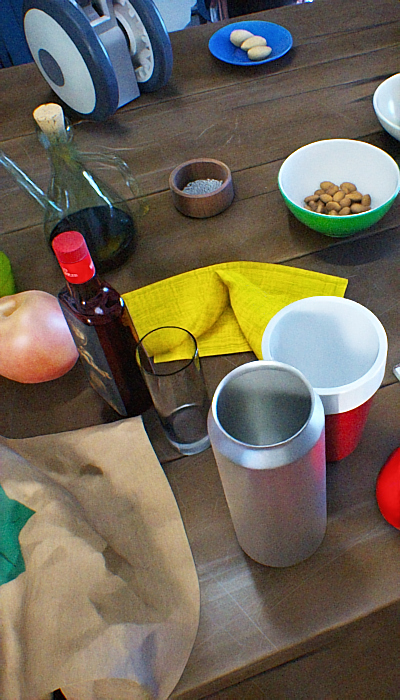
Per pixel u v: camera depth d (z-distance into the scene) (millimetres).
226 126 828
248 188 755
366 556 496
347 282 661
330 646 750
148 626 435
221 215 729
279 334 487
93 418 577
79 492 532
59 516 466
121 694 415
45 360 556
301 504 418
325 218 642
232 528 513
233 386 415
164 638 438
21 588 461
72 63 754
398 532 506
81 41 732
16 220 735
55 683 392
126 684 409
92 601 430
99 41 739
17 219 736
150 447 531
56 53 757
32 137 828
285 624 469
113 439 535
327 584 485
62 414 580
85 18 733
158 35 782
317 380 544
